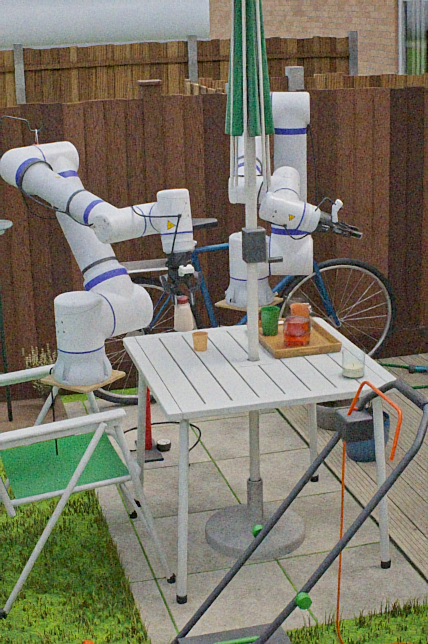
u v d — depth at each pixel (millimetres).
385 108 5330
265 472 4410
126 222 3198
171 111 5064
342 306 5609
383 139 5380
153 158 5084
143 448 4046
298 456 4554
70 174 3614
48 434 3254
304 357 3683
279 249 4179
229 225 5317
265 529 2838
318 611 3370
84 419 3285
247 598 3465
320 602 3423
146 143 5053
